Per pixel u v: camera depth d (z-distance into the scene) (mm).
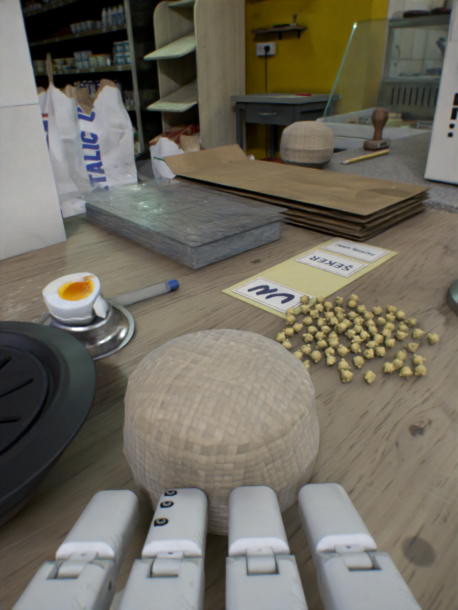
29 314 303
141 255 393
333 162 738
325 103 2877
